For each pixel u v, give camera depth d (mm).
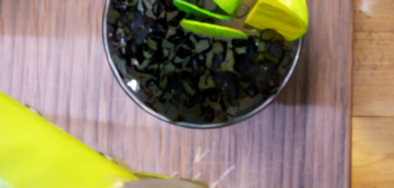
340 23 429
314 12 430
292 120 431
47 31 436
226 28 256
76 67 435
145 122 434
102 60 435
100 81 435
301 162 431
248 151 432
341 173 430
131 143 435
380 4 1319
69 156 59
